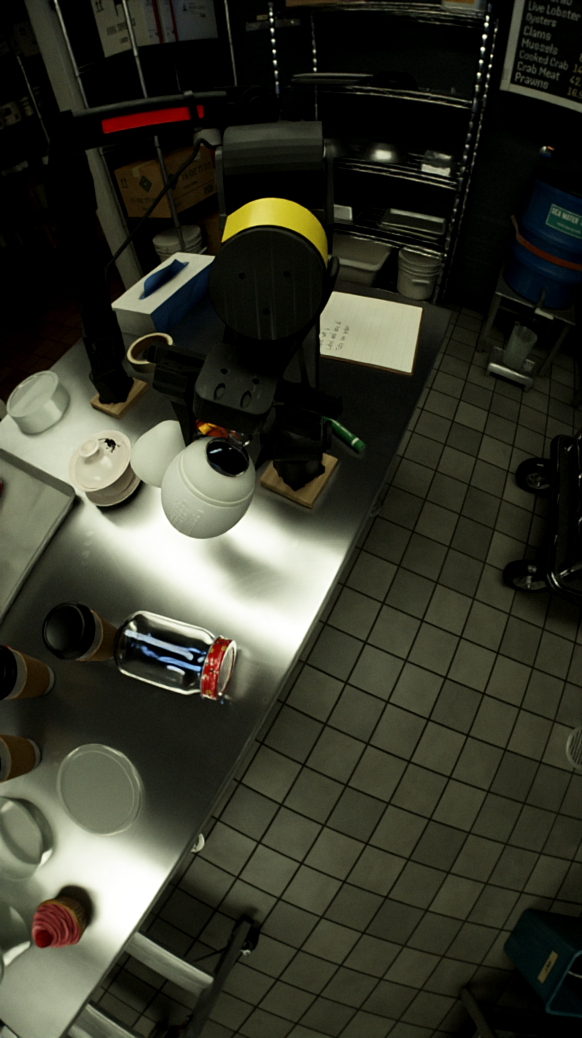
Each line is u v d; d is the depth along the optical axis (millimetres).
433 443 1625
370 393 621
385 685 1185
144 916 288
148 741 394
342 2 741
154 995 649
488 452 1589
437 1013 573
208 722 405
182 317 756
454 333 1981
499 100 1035
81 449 479
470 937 720
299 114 1495
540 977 470
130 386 641
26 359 2165
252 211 169
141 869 317
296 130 166
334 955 740
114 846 330
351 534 506
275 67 1028
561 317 1462
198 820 349
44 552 519
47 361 2120
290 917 823
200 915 828
